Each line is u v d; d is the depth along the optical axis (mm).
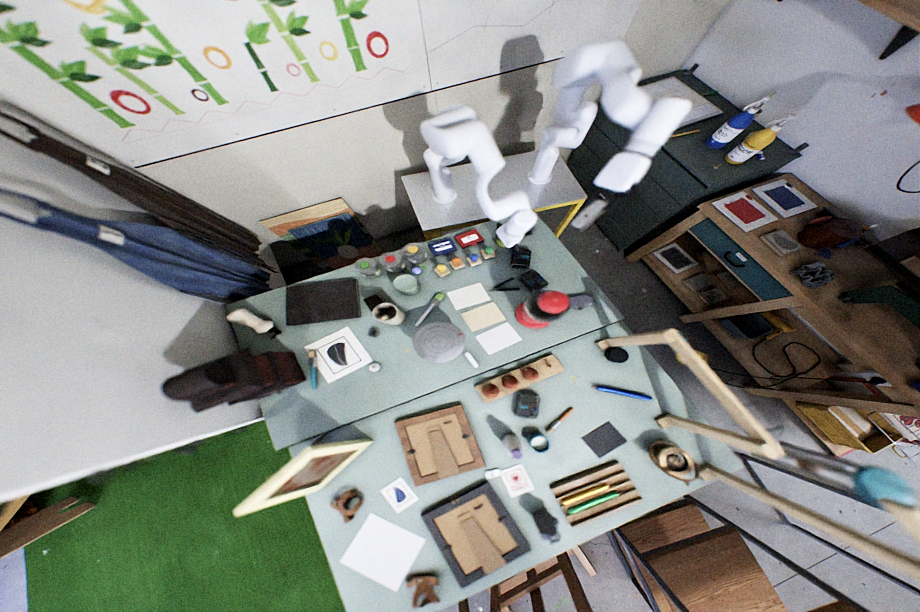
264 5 747
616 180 697
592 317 1016
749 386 1696
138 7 676
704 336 1847
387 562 815
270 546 1482
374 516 853
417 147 1407
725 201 1301
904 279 998
